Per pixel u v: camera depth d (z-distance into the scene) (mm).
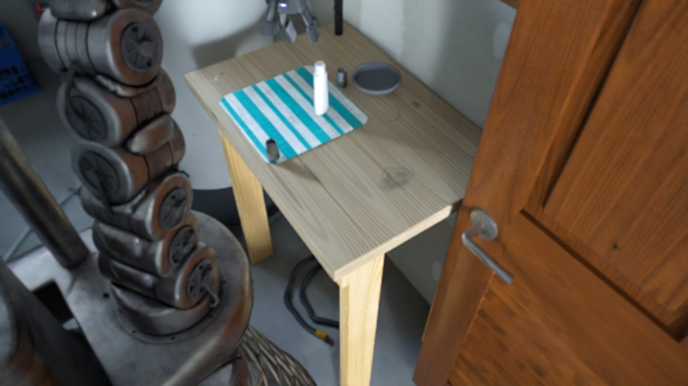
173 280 705
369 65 1346
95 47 512
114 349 772
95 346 775
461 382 1385
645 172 631
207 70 1350
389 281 1954
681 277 656
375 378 1702
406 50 1334
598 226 732
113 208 616
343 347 1334
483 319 1126
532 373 1076
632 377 809
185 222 698
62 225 806
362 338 1313
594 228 740
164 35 1416
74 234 840
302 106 1250
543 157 762
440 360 1415
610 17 588
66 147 2426
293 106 1250
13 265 876
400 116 1234
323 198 1055
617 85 610
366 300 1165
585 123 673
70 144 2440
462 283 1122
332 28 1498
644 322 737
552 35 648
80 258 867
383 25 1375
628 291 751
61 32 524
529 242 870
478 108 1191
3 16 2698
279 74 1342
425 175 1103
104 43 507
